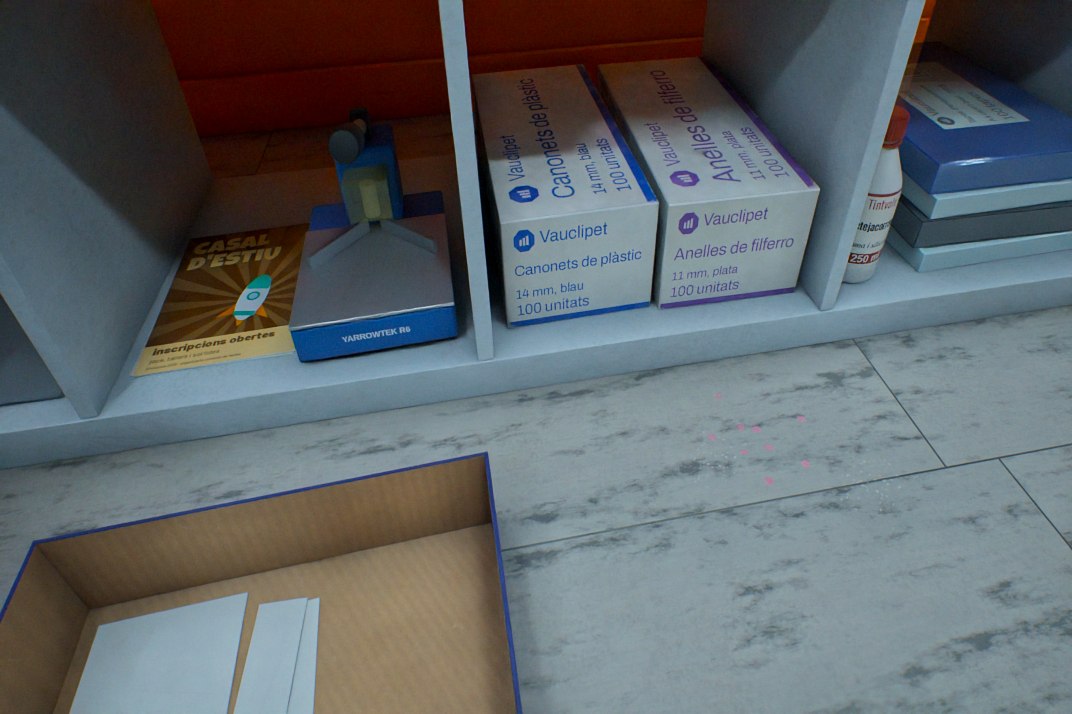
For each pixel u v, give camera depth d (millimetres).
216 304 636
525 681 415
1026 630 434
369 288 582
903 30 470
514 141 649
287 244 712
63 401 546
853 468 533
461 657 424
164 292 655
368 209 633
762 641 432
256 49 961
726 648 429
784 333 625
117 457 552
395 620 442
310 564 473
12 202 457
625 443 555
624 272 596
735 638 433
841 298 633
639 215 563
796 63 615
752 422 571
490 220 711
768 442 554
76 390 514
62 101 527
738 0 725
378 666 420
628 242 577
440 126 1026
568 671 419
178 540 431
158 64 704
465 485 465
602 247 575
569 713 401
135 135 639
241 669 420
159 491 526
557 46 1040
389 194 707
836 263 588
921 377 608
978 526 492
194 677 416
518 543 487
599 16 1026
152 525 418
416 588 459
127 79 635
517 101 722
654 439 558
